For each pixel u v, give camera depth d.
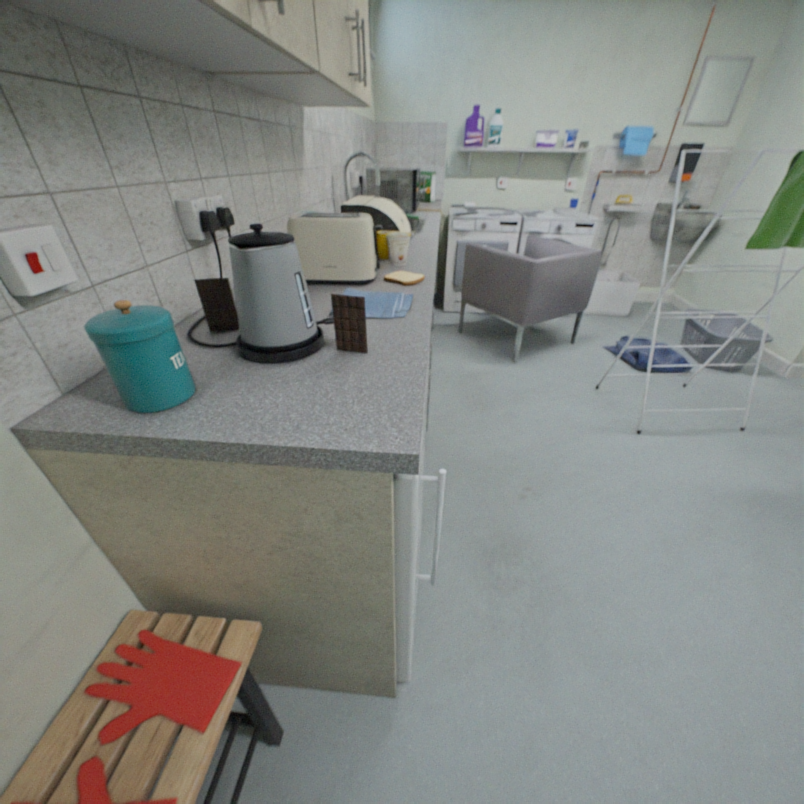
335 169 2.161
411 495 0.600
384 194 2.618
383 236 1.428
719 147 3.174
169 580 0.772
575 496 1.658
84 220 0.658
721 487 1.713
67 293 0.636
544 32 2.872
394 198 2.627
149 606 0.845
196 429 0.560
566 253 2.726
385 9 2.874
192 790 0.565
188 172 0.920
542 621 1.209
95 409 0.600
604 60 2.932
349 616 0.794
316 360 0.751
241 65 0.880
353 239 1.109
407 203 2.638
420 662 1.108
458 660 1.113
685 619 1.220
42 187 0.587
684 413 2.209
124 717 0.633
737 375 2.606
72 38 0.620
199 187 0.964
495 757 0.934
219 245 1.066
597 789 0.889
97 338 0.519
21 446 0.577
